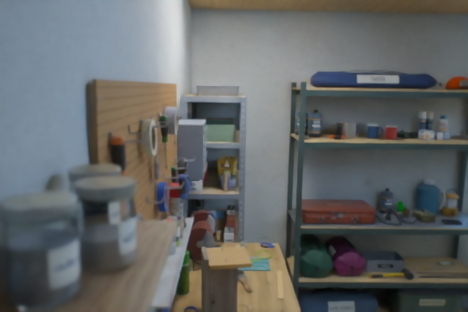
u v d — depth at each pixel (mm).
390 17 3259
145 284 557
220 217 3255
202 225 2272
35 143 624
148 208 1425
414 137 3118
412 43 3293
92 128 863
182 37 2628
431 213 3195
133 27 1262
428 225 3091
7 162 544
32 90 612
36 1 621
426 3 2891
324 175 3440
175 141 2156
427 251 3558
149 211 1444
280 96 3335
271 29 3255
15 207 471
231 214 3109
